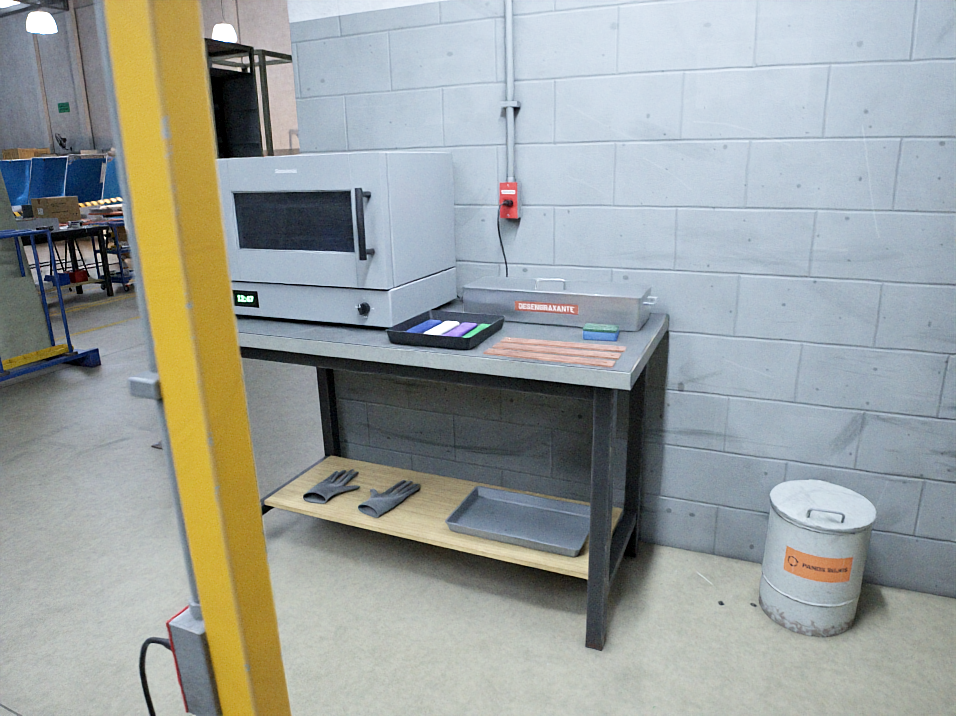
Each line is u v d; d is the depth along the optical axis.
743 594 2.065
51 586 2.166
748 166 1.909
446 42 2.170
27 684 1.732
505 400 2.448
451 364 1.727
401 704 1.674
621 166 2.055
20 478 2.956
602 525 1.734
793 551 1.838
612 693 1.692
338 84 2.372
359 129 2.387
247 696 0.624
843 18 1.712
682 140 1.963
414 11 2.184
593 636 1.841
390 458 2.741
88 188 13.337
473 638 1.910
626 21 1.933
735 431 2.136
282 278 2.041
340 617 2.011
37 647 1.876
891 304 1.853
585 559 1.946
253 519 0.603
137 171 0.496
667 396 2.196
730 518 2.221
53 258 4.309
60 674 1.772
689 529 2.292
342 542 2.420
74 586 2.167
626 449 2.307
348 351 1.851
